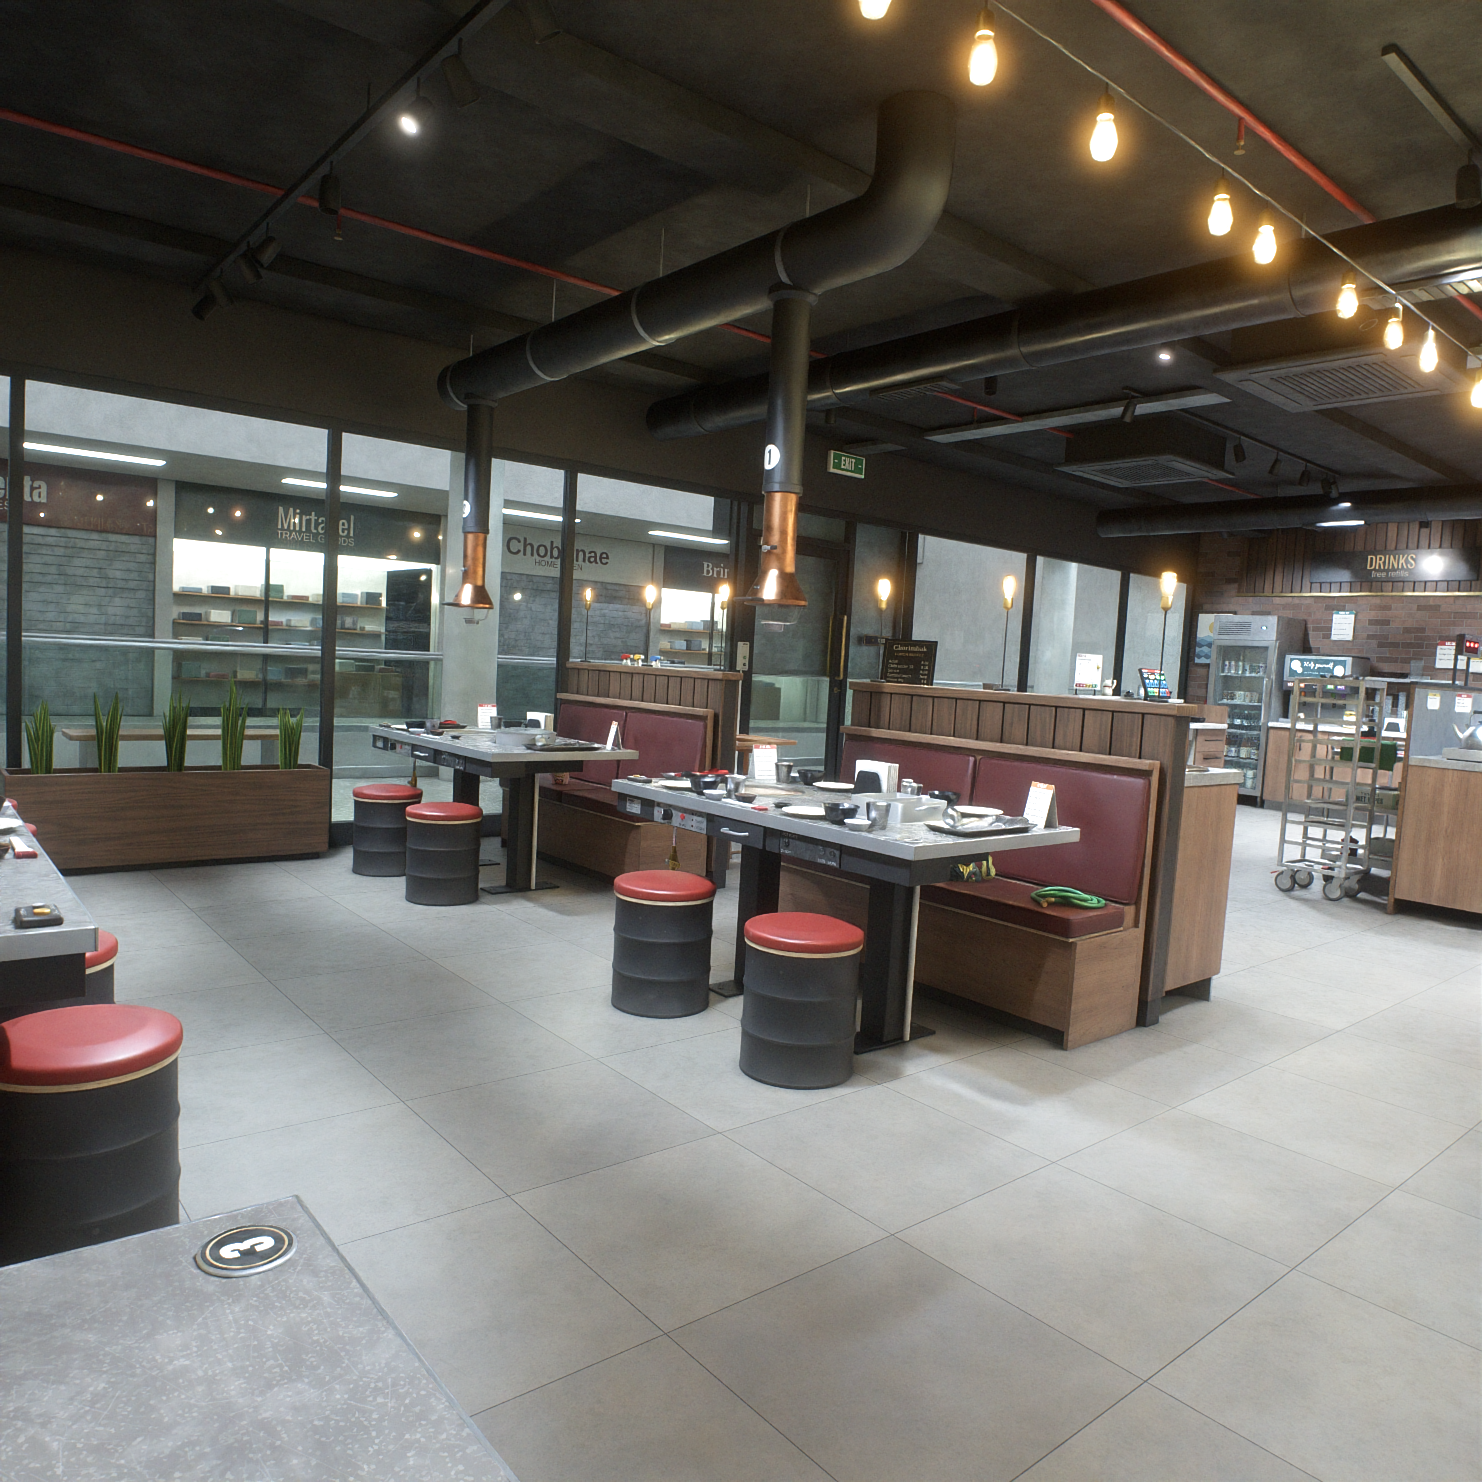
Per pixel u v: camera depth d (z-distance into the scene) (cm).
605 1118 279.4
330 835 622.3
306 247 483.9
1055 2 276.1
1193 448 727.5
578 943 447.4
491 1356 181.1
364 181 410.6
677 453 750.7
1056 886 378.6
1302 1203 250.9
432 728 558.5
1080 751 395.6
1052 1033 357.0
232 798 553.5
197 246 471.5
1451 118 312.1
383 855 550.2
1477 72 290.9
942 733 445.0
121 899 472.5
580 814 581.7
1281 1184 260.4
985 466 871.7
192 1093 277.8
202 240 472.5
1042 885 396.9
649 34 302.4
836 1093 304.6
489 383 546.5
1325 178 352.0
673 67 319.5
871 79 320.0
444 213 438.8
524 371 518.4
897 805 332.1
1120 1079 326.3
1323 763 628.9
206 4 294.8
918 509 915.0
